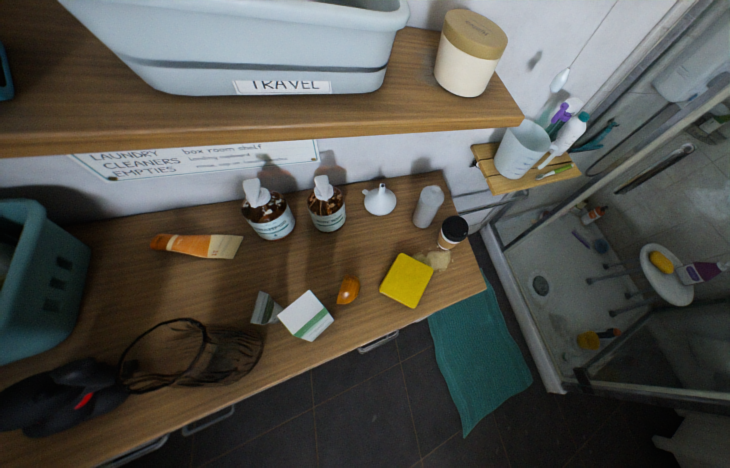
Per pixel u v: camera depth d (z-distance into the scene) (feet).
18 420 0.884
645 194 5.182
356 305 1.712
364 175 2.198
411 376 3.653
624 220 5.640
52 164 1.170
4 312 0.954
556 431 3.885
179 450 2.650
